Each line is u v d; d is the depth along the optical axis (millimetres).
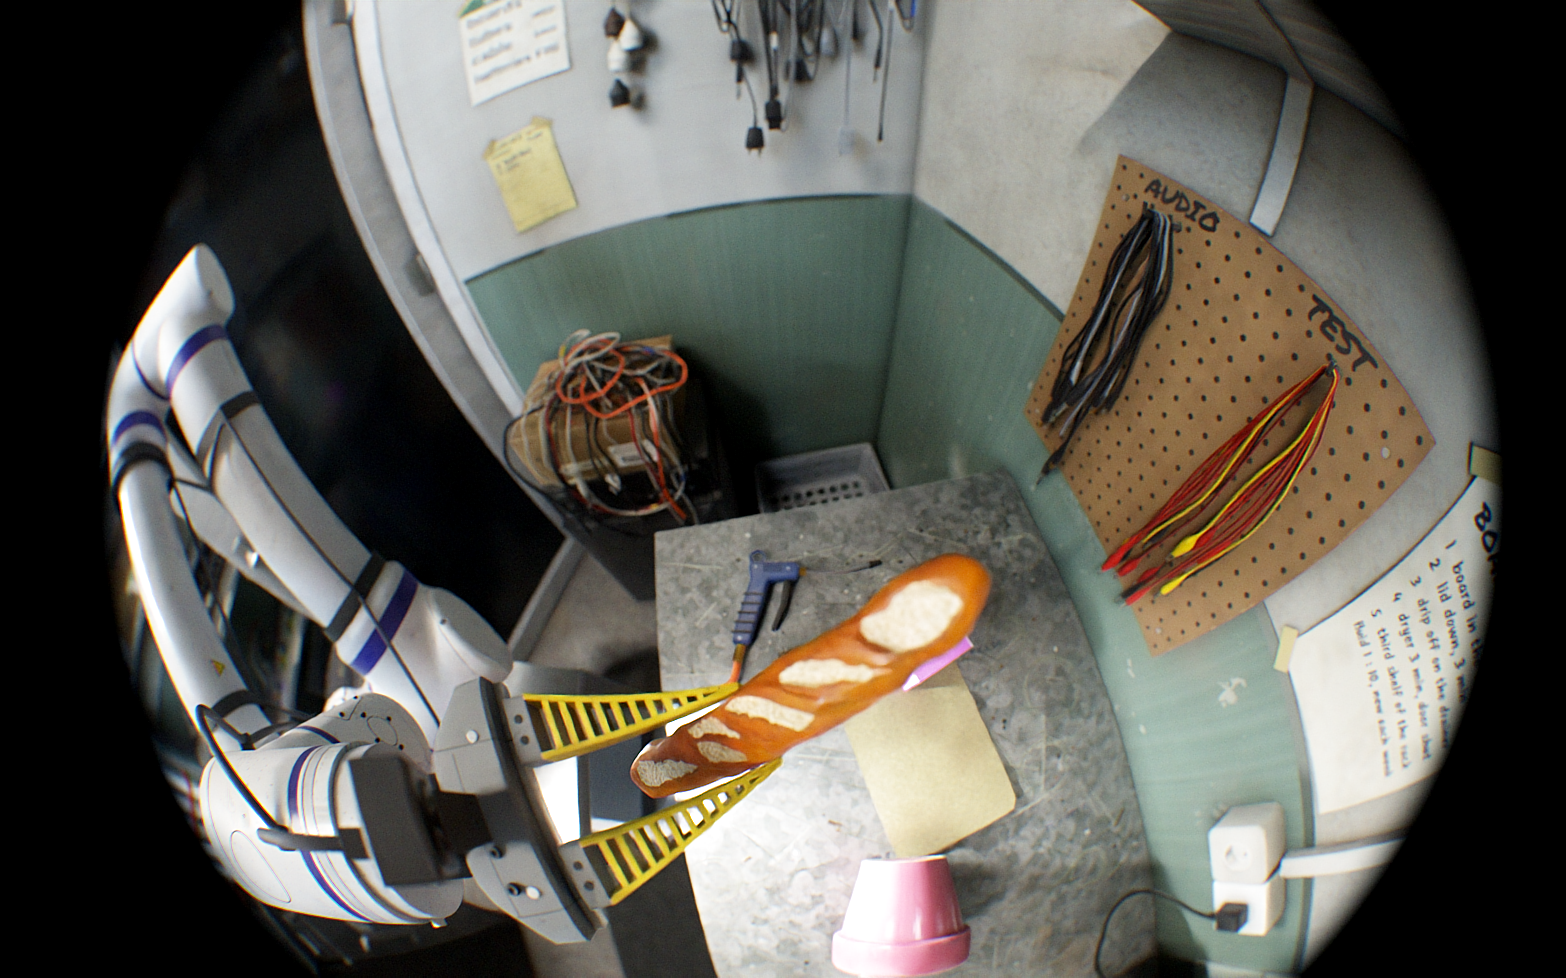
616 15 310
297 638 632
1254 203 129
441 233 537
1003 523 591
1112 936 177
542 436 684
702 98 516
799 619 517
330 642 916
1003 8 253
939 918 207
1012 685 445
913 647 143
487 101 370
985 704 434
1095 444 416
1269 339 159
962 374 751
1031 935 222
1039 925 230
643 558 1120
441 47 221
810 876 317
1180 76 121
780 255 828
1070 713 409
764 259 829
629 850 115
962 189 565
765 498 1420
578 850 106
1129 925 179
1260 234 137
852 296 950
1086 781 347
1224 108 102
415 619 305
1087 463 436
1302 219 88
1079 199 338
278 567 164
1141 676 356
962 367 745
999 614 505
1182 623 287
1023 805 346
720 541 588
